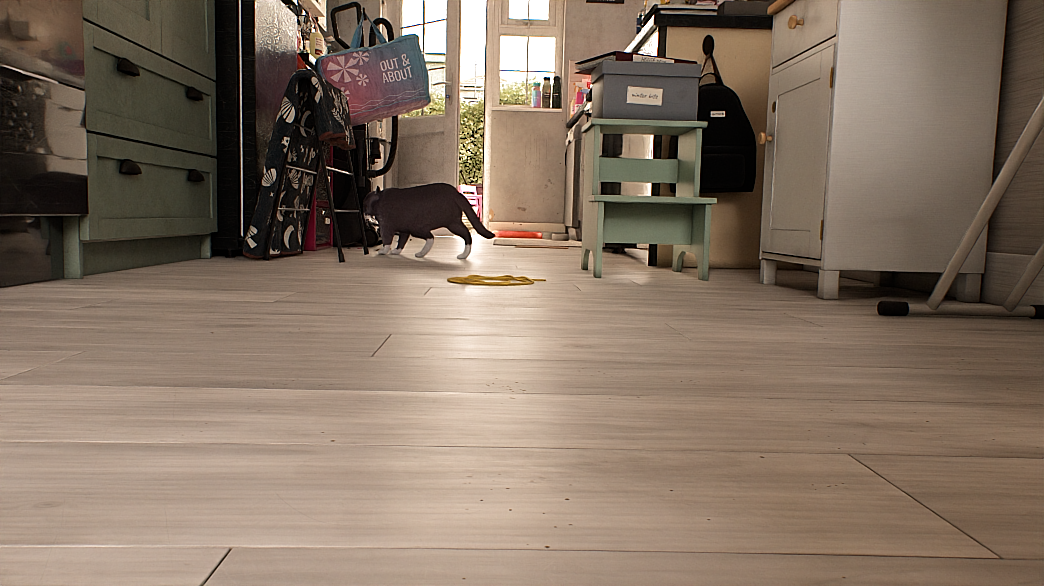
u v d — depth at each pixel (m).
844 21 1.852
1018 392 0.898
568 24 6.329
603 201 2.370
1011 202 1.855
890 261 1.907
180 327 1.209
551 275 2.452
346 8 4.043
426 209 3.147
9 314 1.303
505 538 0.454
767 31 2.950
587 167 2.662
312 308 1.481
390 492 0.523
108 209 2.040
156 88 2.310
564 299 1.757
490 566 0.417
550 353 1.064
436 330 1.245
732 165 2.805
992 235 1.920
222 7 2.795
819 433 0.698
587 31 6.338
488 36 6.406
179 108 2.478
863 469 0.600
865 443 0.671
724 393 0.848
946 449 0.661
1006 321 1.566
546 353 1.063
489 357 1.023
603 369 0.962
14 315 1.293
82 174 1.882
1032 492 0.561
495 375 0.909
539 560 0.426
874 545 0.460
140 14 2.201
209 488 0.523
